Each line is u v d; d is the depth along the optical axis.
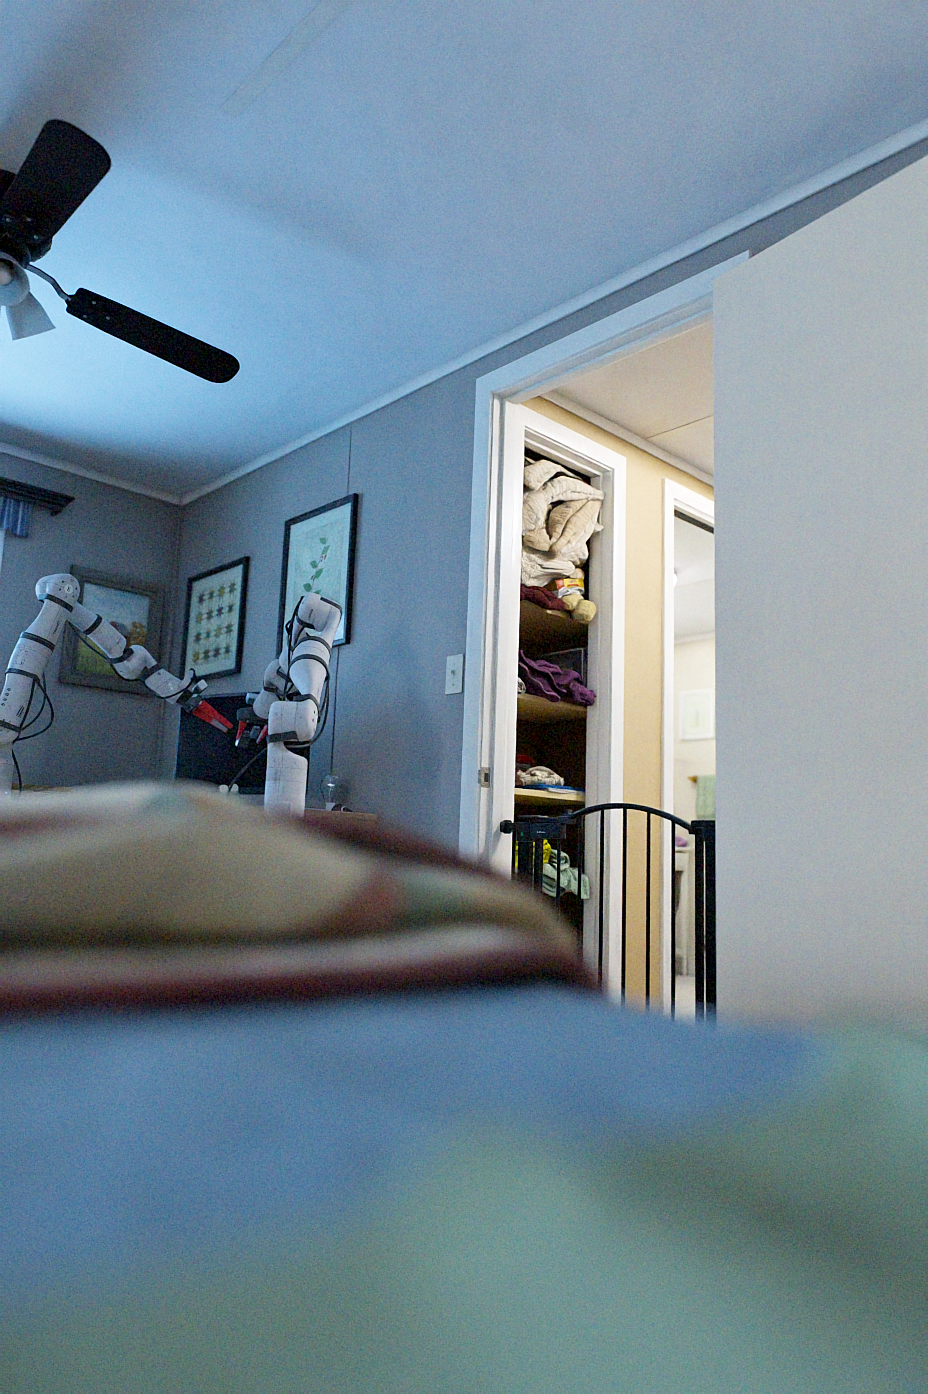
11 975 0.351
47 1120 0.235
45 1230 0.167
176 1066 0.293
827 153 2.069
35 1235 0.165
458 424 2.929
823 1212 0.170
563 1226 0.130
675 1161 0.193
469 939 0.506
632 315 2.459
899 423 1.797
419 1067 0.310
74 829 0.428
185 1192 0.190
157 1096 0.257
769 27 1.765
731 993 1.945
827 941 1.785
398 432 3.148
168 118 2.042
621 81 1.899
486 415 2.820
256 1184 0.196
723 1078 0.309
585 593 3.569
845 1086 0.253
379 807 2.951
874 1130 0.223
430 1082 0.284
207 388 3.234
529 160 2.123
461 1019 0.399
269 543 3.650
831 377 1.932
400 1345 0.118
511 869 2.625
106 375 3.171
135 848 0.406
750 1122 0.230
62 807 0.696
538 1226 0.134
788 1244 0.154
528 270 2.519
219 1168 0.203
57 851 0.383
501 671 2.724
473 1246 0.139
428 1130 0.233
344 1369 0.113
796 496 1.966
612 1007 0.446
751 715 1.989
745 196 2.211
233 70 1.909
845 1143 0.214
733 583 2.071
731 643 2.055
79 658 3.860
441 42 1.825
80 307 2.403
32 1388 0.107
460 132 2.049
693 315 2.381
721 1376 0.085
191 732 3.225
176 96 1.981
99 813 0.440
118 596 3.996
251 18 1.788
